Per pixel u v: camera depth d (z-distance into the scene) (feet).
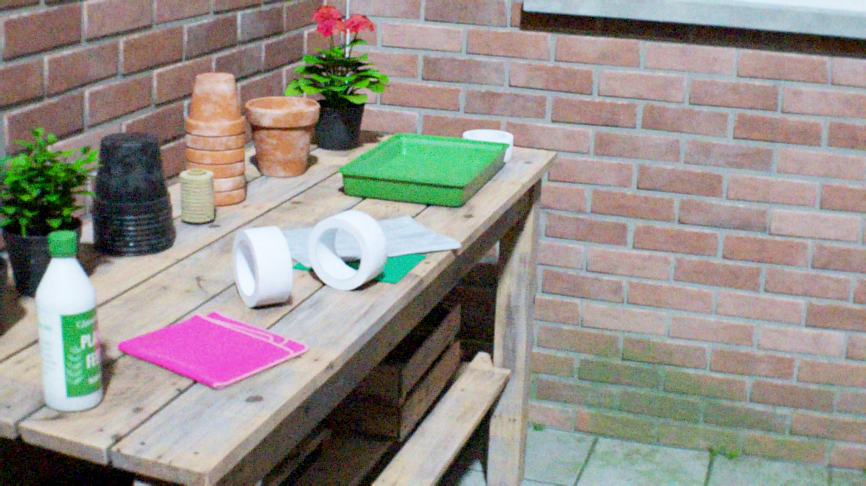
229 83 6.856
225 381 4.483
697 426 9.684
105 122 6.642
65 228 5.371
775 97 8.964
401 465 7.241
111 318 5.093
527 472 9.327
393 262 5.994
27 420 4.055
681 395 9.681
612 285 9.676
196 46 7.548
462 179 7.694
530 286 8.670
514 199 7.500
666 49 9.168
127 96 6.830
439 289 6.578
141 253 5.960
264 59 8.521
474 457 9.563
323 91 8.464
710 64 9.082
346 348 4.918
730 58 9.023
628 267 9.603
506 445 8.930
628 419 9.864
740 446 9.602
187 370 4.516
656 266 9.528
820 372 9.258
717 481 9.184
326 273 5.625
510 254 8.615
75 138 6.362
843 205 8.950
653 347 9.666
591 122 9.464
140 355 4.659
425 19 9.737
